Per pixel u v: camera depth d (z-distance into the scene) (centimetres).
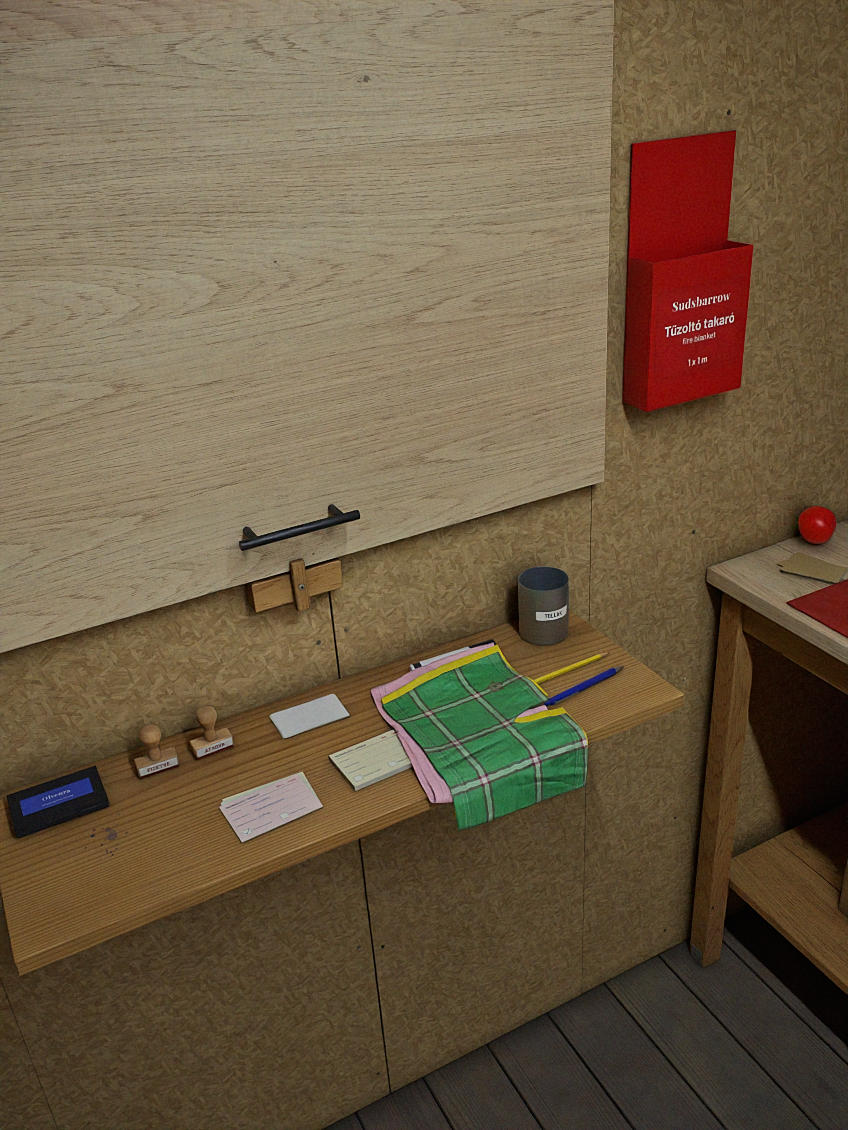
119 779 122.0
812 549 167.1
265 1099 166.3
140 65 94.9
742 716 174.2
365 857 154.6
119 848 111.4
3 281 96.6
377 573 134.4
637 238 131.7
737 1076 181.4
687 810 189.5
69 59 92.0
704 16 123.9
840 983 172.5
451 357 123.0
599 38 115.6
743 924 211.4
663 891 196.7
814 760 203.3
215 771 122.2
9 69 90.1
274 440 116.3
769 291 147.0
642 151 126.7
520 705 129.1
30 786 121.8
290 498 120.3
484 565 142.5
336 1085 173.5
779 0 128.0
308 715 130.5
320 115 104.4
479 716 127.6
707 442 153.4
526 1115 177.3
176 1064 153.4
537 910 180.2
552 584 145.3
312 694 135.3
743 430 156.0
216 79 98.4
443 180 113.5
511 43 110.9
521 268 122.7
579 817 175.2
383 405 121.2
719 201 135.5
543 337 128.1
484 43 109.5
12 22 88.9
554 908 182.4
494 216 118.2
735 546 165.9
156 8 93.6
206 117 99.3
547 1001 193.2
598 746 170.0
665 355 135.2
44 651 116.7
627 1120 175.9
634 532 153.8
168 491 112.8
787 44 131.2
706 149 131.1
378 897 159.6
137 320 103.9
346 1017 167.5
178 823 114.4
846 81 138.2
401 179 111.2
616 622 159.9
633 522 152.8
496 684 133.6
